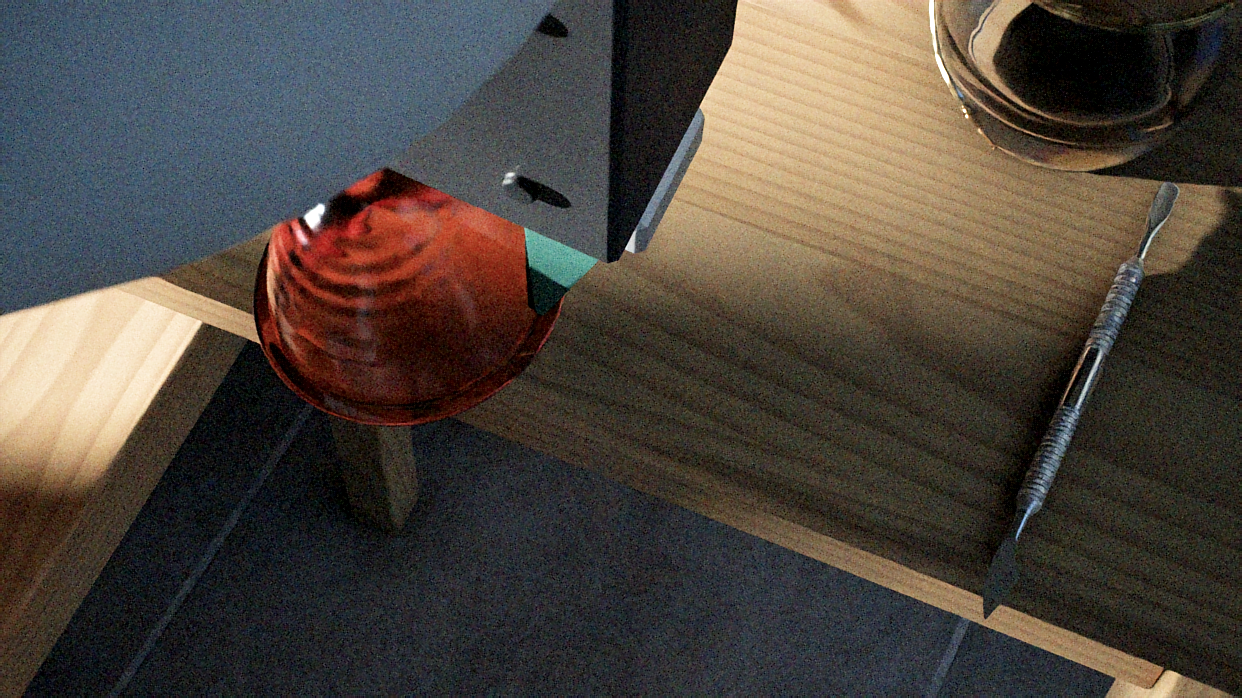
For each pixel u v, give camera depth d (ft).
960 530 1.653
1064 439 1.675
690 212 1.803
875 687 4.153
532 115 1.032
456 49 0.457
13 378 2.791
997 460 1.686
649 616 4.220
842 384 1.719
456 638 4.188
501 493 4.354
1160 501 1.670
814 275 1.773
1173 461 1.689
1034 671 4.178
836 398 1.712
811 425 1.699
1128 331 1.751
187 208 0.392
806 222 1.801
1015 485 1.675
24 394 2.779
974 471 1.680
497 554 4.283
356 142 0.446
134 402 2.776
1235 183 1.829
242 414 4.438
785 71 1.884
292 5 0.363
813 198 1.814
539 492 4.357
